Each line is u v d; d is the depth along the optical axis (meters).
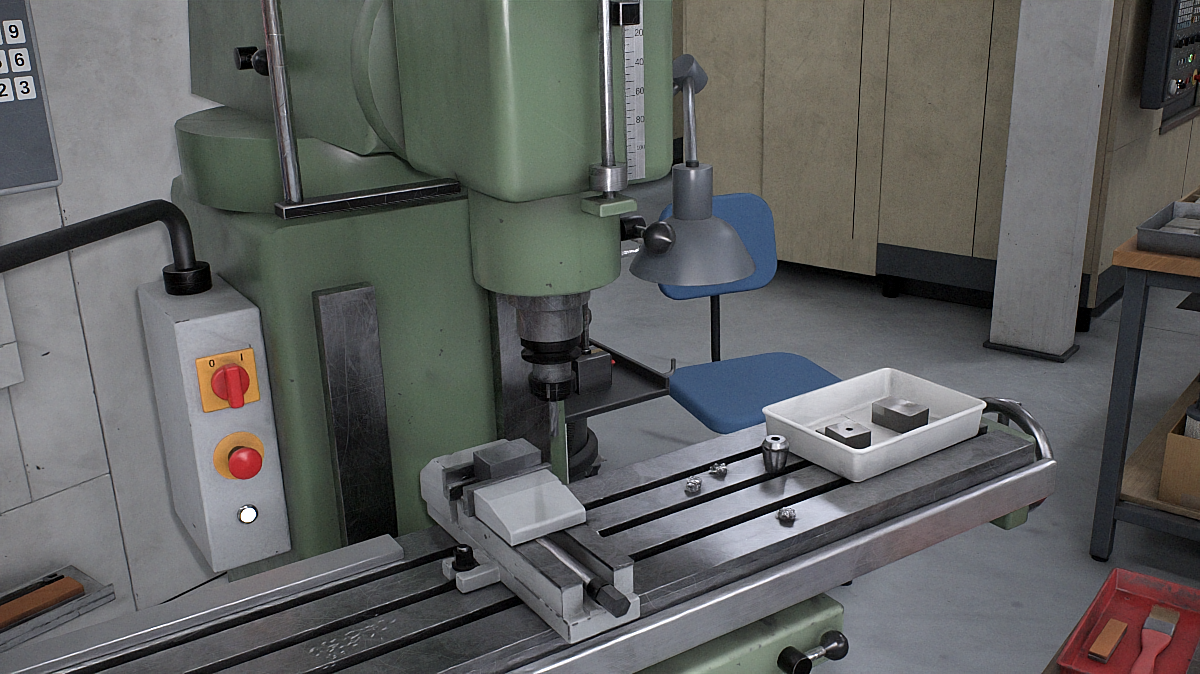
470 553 1.138
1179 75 4.670
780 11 5.444
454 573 1.154
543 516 1.120
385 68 1.135
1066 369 4.563
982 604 2.994
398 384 1.431
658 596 1.135
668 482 1.368
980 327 5.071
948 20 4.948
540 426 1.539
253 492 1.406
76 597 1.895
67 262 1.905
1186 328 4.986
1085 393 4.324
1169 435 3.023
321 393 1.377
